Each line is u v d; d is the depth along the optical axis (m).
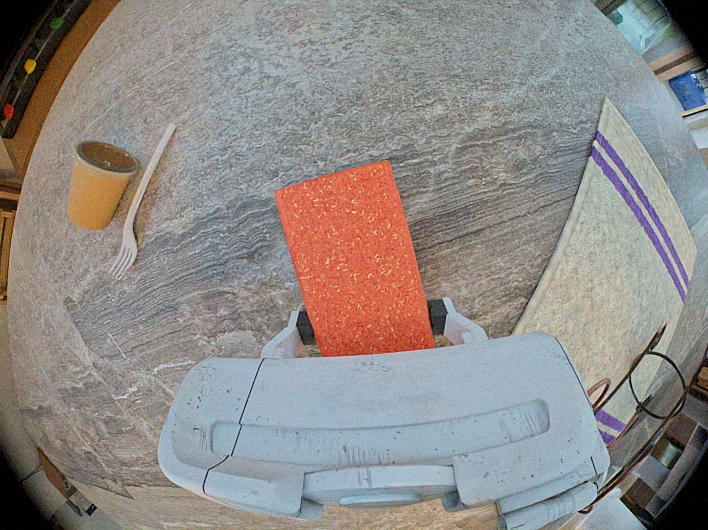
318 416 0.095
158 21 0.166
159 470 0.214
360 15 0.172
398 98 0.181
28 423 0.220
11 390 0.469
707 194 0.184
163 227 0.188
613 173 0.181
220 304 0.194
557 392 0.084
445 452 0.078
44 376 0.205
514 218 0.189
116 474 0.219
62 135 0.176
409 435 0.086
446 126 0.183
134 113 0.178
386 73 0.179
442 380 0.103
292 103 0.180
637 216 0.185
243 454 0.083
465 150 0.184
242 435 0.090
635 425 0.218
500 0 0.168
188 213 0.187
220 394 0.106
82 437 0.213
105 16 0.208
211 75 0.176
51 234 0.186
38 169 0.178
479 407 0.088
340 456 0.082
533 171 0.186
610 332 0.196
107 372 0.201
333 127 0.183
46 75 0.206
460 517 0.221
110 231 0.188
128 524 0.237
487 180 0.187
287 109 0.181
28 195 0.181
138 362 0.199
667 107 0.173
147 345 0.197
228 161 0.184
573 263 0.189
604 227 0.186
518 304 0.195
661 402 0.217
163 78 0.175
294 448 0.086
